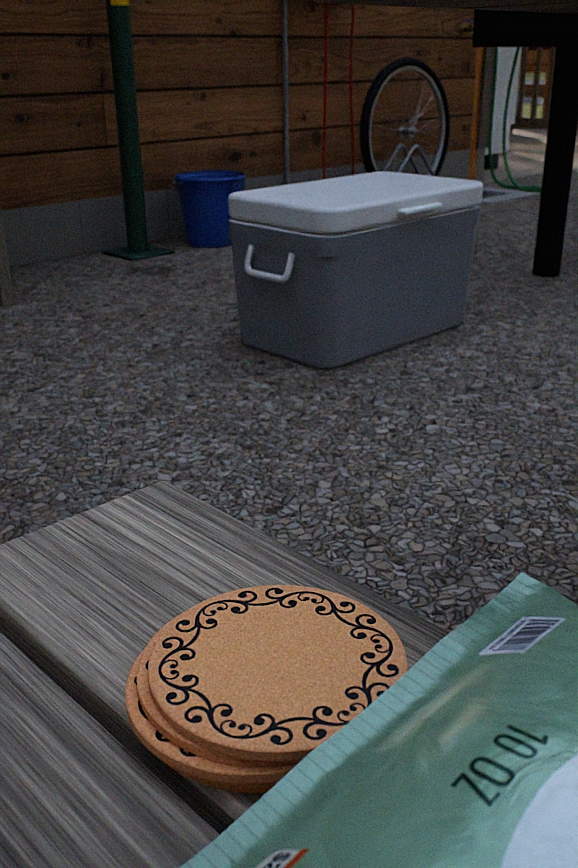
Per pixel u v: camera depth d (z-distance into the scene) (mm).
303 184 2200
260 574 430
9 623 407
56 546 458
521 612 316
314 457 1588
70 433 1705
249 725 298
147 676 330
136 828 289
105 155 3223
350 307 1988
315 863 221
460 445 1628
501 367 2031
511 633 304
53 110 3031
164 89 3316
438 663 295
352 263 1941
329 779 257
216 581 425
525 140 7401
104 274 2971
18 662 370
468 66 4552
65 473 1540
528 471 1522
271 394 1888
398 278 2077
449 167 4689
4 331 2357
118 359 2123
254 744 290
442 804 224
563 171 2709
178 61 3324
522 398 1846
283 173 3865
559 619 296
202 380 1976
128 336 2299
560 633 287
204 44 3383
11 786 306
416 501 1425
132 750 344
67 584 424
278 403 1838
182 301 2625
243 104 3599
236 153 3648
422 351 2149
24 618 399
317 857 222
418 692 285
